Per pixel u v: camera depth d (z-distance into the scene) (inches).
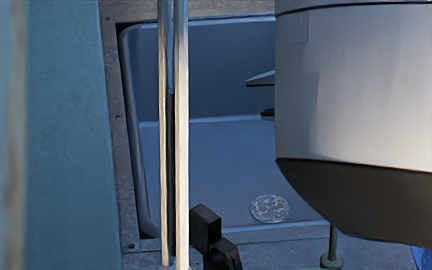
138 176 42.77
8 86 3.96
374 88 12.11
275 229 40.10
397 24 12.08
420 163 11.88
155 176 51.59
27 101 24.76
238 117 55.44
